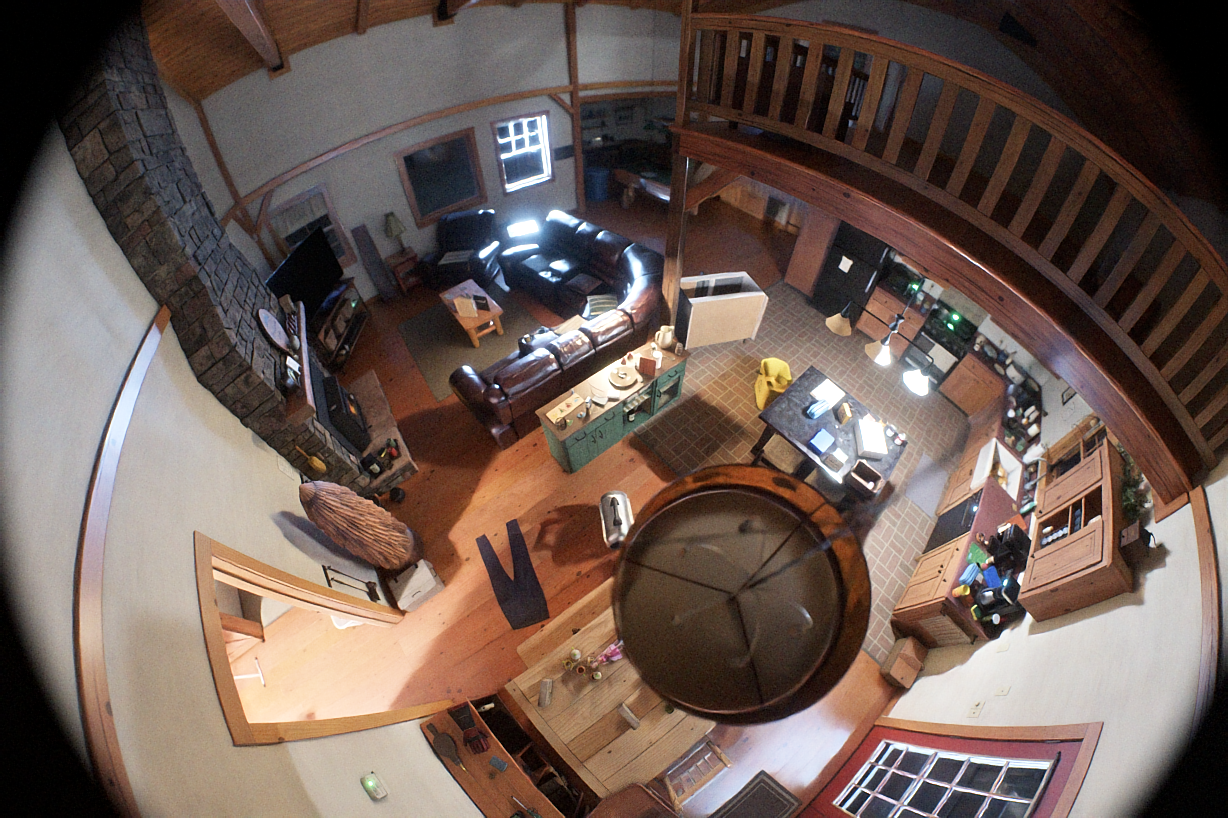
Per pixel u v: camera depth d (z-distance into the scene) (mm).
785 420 2855
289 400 2083
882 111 4413
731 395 4195
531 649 2230
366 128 3459
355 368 4460
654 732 1689
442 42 3188
